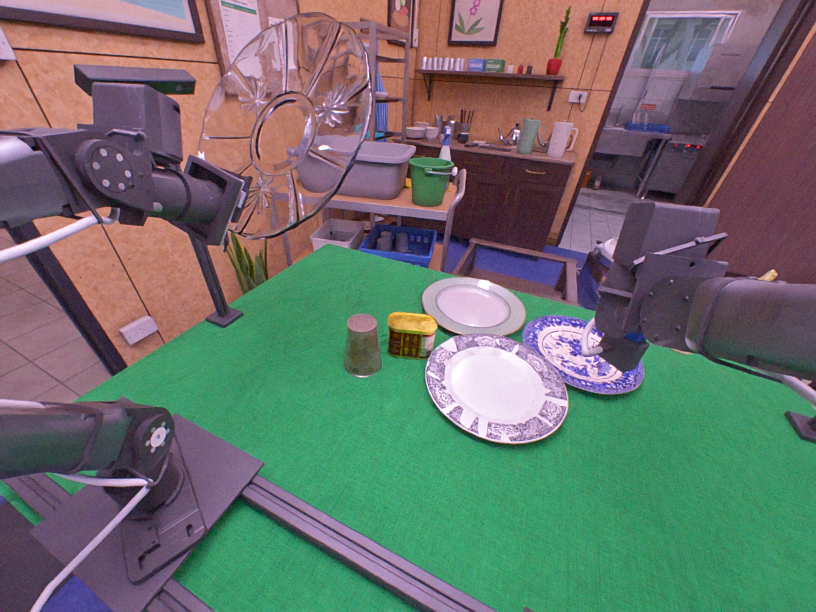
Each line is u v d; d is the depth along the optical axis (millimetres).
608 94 2392
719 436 557
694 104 4441
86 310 1175
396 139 2765
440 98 2903
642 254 293
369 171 1322
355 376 630
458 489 463
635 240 303
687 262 276
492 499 454
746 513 453
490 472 486
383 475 475
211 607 347
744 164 2264
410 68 2785
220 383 599
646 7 2083
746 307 184
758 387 658
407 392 604
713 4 3962
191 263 1499
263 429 526
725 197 2401
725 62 3726
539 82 2534
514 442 503
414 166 1253
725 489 480
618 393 599
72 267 1104
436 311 787
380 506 440
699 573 393
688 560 403
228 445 463
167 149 330
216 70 1341
